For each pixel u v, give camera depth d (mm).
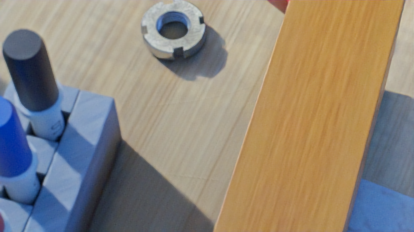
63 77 466
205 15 486
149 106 463
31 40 369
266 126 382
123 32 479
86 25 479
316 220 367
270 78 391
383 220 444
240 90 470
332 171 376
